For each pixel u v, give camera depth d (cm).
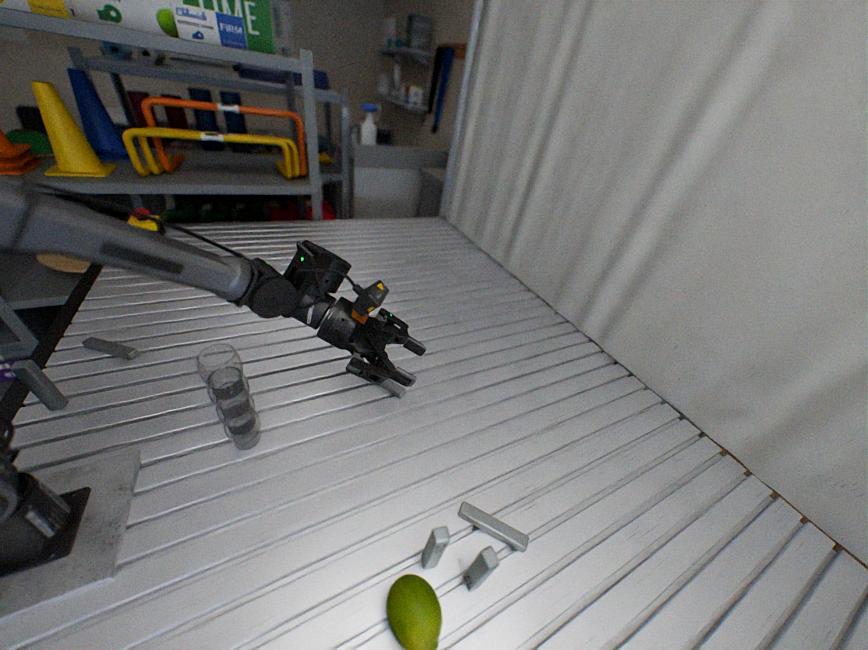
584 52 75.2
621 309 77.2
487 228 118.6
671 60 60.5
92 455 46.1
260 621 34.5
